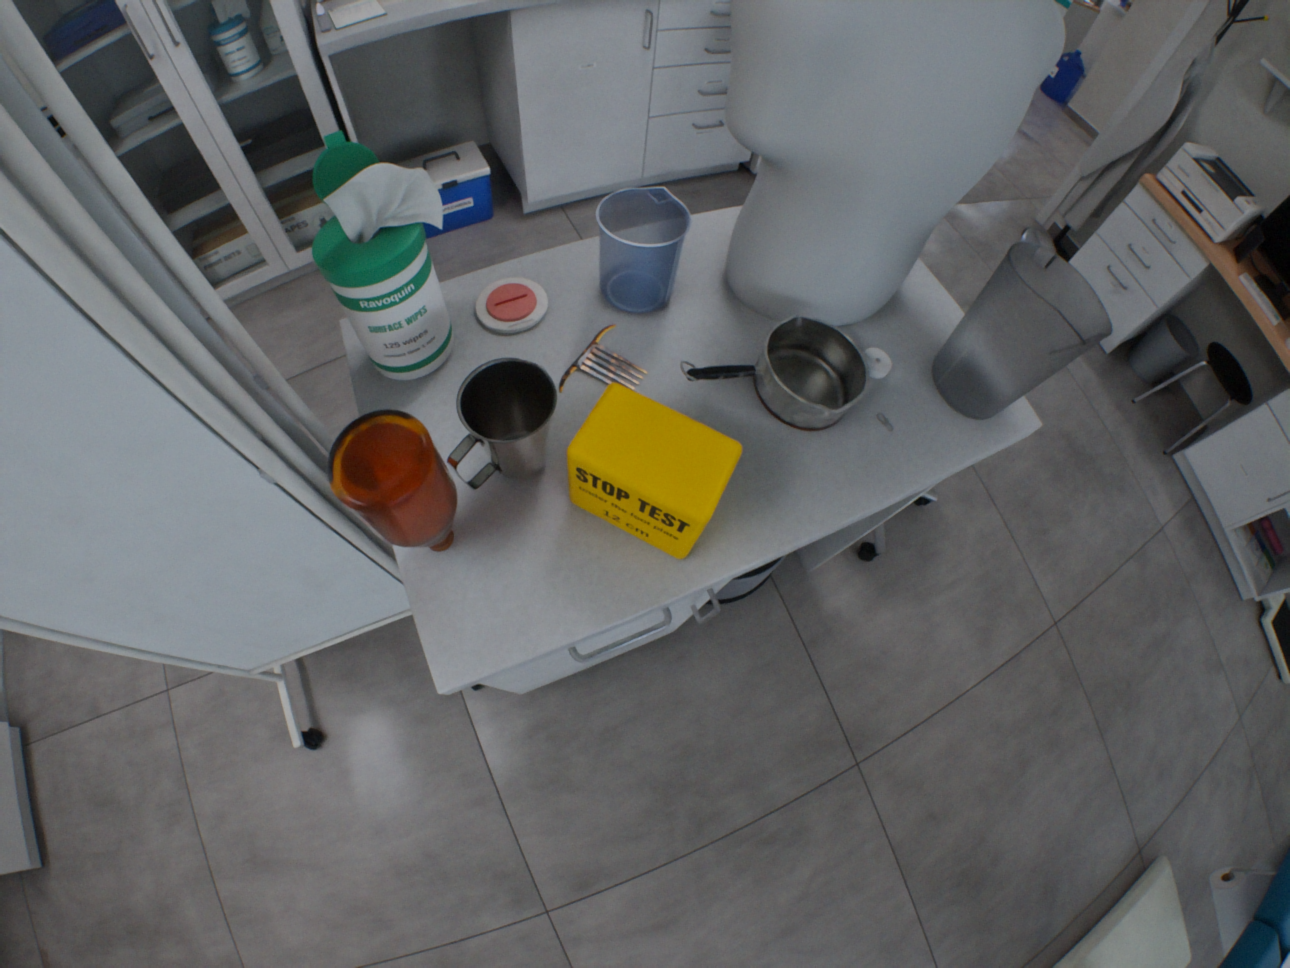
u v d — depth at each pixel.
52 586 0.493
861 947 1.112
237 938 1.100
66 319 0.260
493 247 1.895
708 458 0.451
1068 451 1.629
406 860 1.206
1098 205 1.605
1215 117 1.019
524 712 1.343
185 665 0.890
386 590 0.995
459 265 1.863
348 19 1.057
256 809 1.232
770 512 0.564
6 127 0.164
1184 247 1.227
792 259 0.552
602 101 1.528
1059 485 1.577
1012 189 2.224
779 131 0.395
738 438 0.594
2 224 0.180
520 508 0.565
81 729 1.272
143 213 0.324
